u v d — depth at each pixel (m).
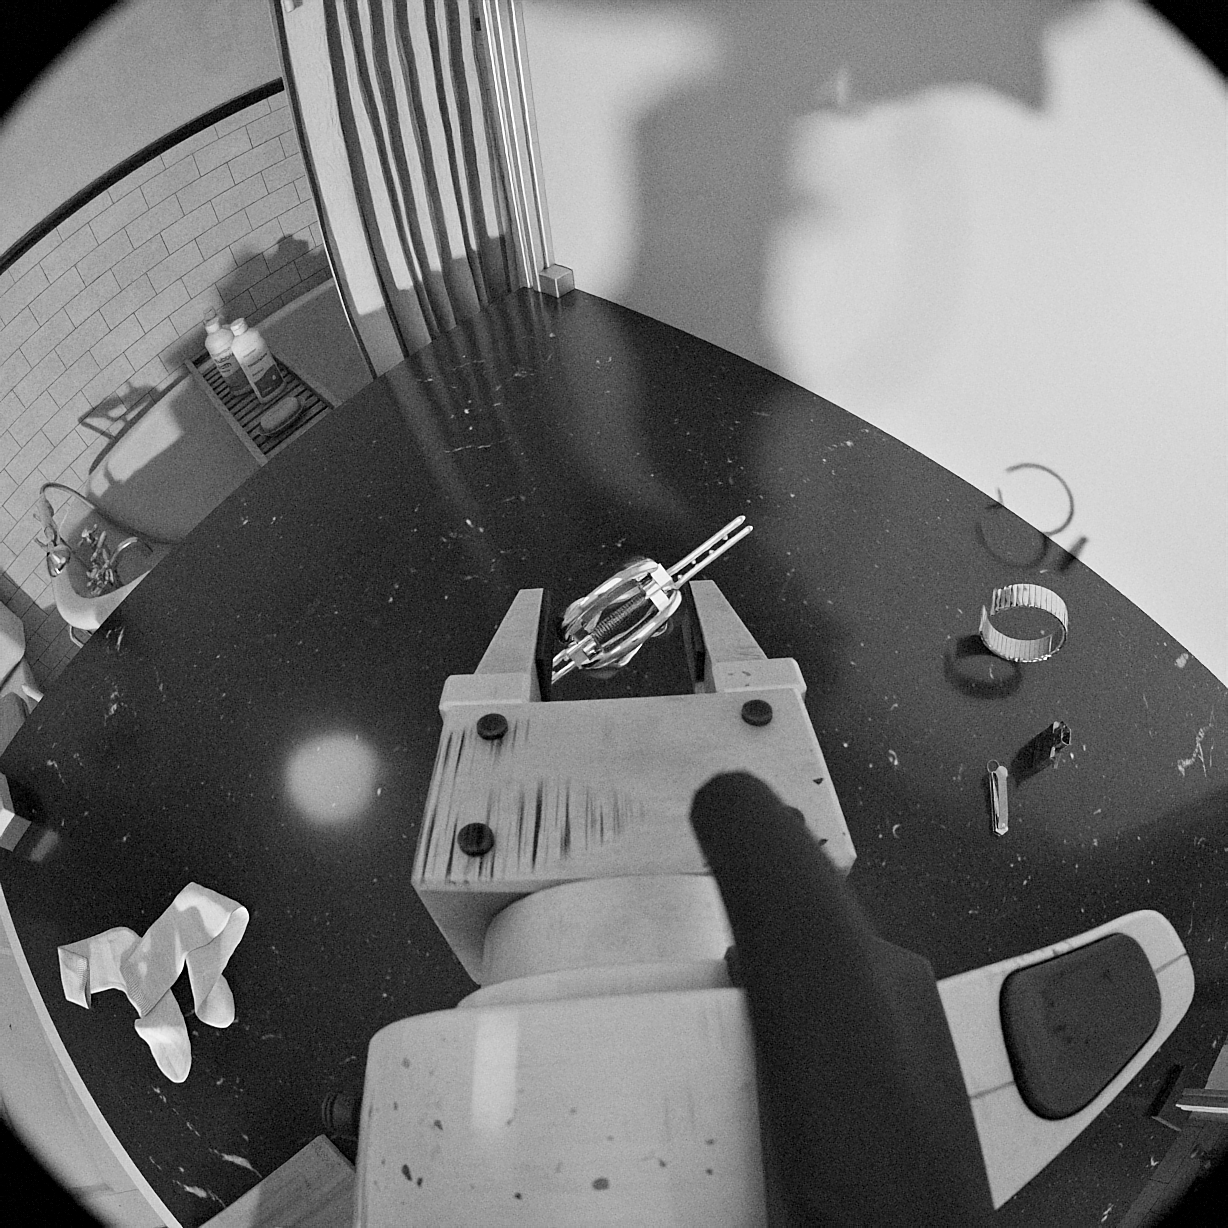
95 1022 0.350
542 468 0.668
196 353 1.257
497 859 0.092
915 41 0.302
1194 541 0.436
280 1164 0.308
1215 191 0.210
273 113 0.952
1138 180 0.263
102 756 0.507
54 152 0.564
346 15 0.482
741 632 0.158
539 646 0.161
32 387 0.886
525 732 0.115
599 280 0.821
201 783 0.495
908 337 0.563
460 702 0.132
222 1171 0.291
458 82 0.754
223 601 0.603
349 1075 0.364
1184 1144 0.506
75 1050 0.325
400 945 0.425
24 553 1.077
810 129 0.446
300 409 1.031
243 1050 0.364
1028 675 0.515
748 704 0.117
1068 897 0.405
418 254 0.994
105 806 0.477
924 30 0.287
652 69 0.483
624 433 0.689
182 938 0.404
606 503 0.637
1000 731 0.490
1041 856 0.428
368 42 0.553
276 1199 0.278
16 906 0.400
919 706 0.509
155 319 1.094
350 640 0.569
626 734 0.114
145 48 0.551
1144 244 0.300
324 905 0.440
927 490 0.633
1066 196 0.326
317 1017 0.389
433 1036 0.056
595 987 0.067
